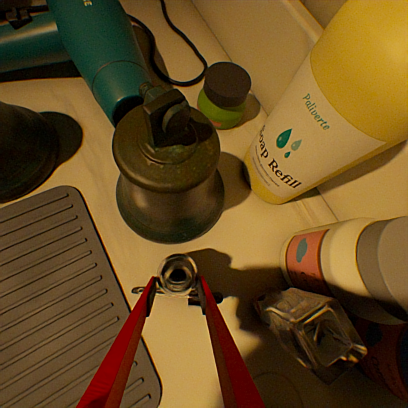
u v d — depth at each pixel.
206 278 0.193
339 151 0.119
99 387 0.055
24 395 0.146
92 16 0.172
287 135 0.143
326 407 0.172
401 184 0.158
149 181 0.112
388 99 0.086
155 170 0.114
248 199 0.225
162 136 0.109
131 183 0.118
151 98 0.096
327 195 0.228
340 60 0.095
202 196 0.149
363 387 0.181
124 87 0.165
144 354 0.165
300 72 0.125
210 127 0.129
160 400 0.159
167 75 0.267
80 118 0.229
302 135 0.131
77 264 0.179
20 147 0.178
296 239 0.190
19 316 0.162
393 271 0.108
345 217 0.218
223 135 0.248
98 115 0.233
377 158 0.166
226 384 0.063
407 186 0.155
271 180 0.185
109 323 0.167
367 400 0.178
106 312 0.170
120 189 0.191
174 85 0.263
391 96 0.085
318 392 0.175
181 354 0.171
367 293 0.121
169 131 0.101
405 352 0.140
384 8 0.080
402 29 0.076
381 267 0.108
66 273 0.176
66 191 0.198
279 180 0.177
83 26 0.172
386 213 0.177
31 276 0.171
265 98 0.256
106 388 0.055
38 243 0.180
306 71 0.117
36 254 0.177
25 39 0.196
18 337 0.156
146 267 0.189
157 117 0.093
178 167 0.116
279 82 0.226
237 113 0.231
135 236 0.196
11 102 0.224
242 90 0.209
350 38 0.090
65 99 0.234
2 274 0.169
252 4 0.217
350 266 0.128
